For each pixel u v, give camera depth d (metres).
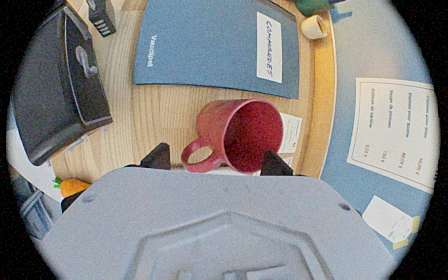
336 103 0.272
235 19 0.165
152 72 0.143
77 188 0.116
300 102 0.298
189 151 0.191
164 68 0.148
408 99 0.095
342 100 0.255
